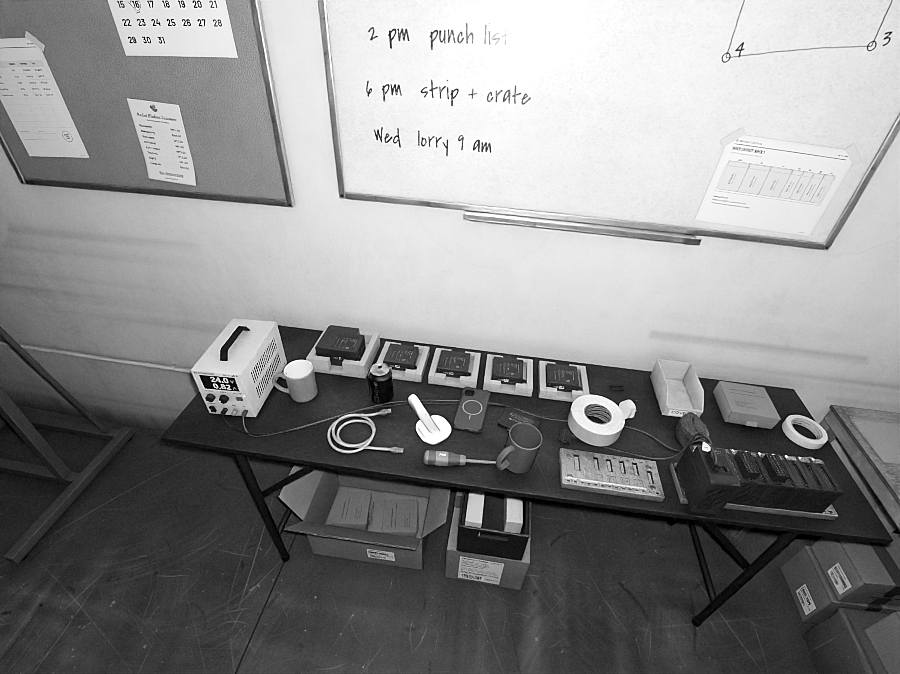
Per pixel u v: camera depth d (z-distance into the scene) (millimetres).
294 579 1517
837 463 1119
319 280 1361
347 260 1303
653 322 1294
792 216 1041
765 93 897
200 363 1061
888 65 834
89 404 1957
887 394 1338
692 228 1091
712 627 1456
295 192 1191
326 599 1471
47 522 1571
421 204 1147
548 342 1391
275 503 1745
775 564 1641
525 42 903
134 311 1552
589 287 1251
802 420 1214
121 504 1695
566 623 1451
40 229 1382
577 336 1362
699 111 936
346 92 1008
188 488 1772
